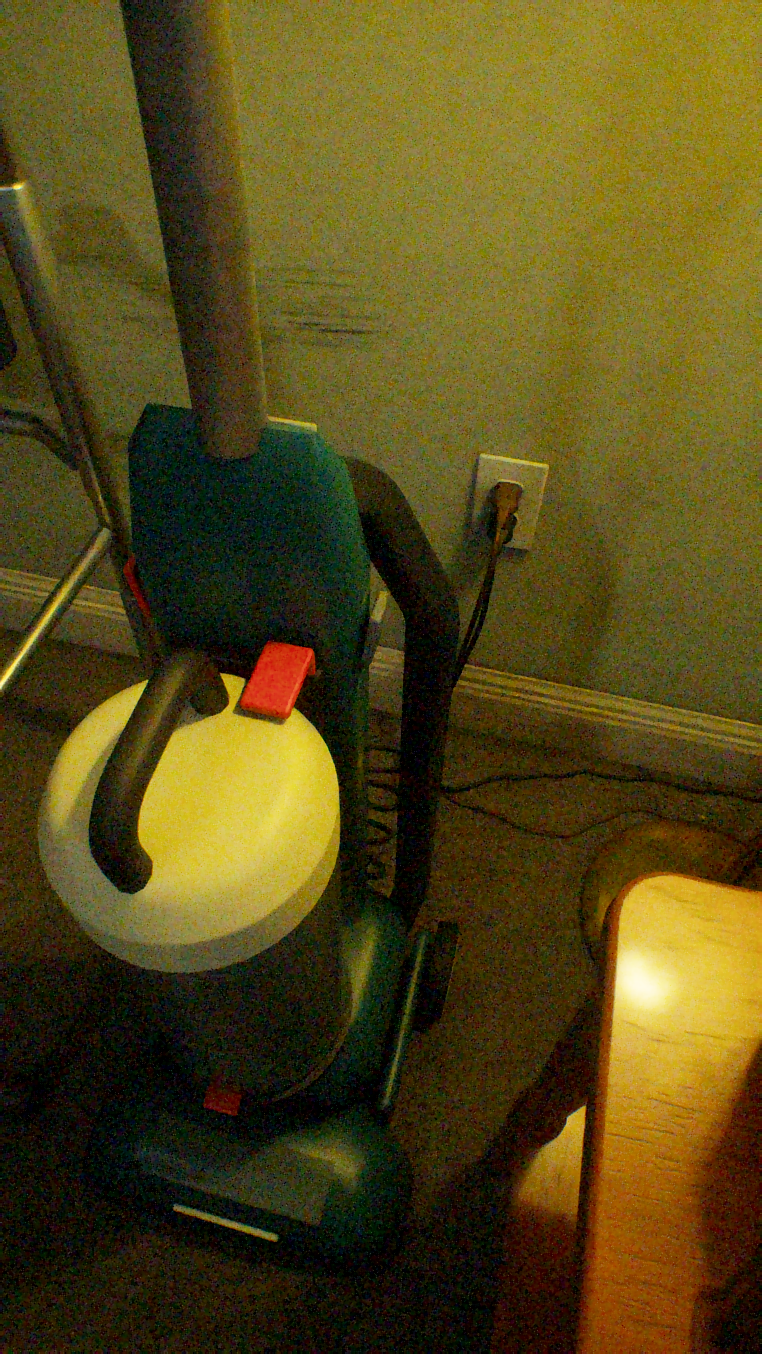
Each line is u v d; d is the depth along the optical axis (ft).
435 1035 2.915
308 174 2.129
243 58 1.962
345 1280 2.460
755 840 2.618
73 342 2.025
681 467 2.519
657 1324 0.889
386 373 2.521
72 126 2.182
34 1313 2.390
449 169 2.038
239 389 1.077
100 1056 2.836
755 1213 0.957
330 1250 2.350
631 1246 0.933
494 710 3.612
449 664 1.632
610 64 1.798
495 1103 2.780
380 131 2.011
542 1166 2.053
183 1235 2.519
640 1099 1.031
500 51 1.828
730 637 3.005
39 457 3.166
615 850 3.325
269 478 1.175
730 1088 1.042
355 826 1.939
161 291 2.493
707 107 1.814
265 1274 2.463
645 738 3.504
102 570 3.607
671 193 1.959
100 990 2.978
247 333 1.031
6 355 2.527
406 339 2.418
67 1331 2.366
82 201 2.334
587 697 3.432
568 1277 1.911
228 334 1.015
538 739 3.696
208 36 0.789
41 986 2.980
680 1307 0.899
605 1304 0.899
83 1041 2.866
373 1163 2.425
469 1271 2.483
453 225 2.139
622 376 2.342
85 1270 2.457
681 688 3.278
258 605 1.345
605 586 2.965
